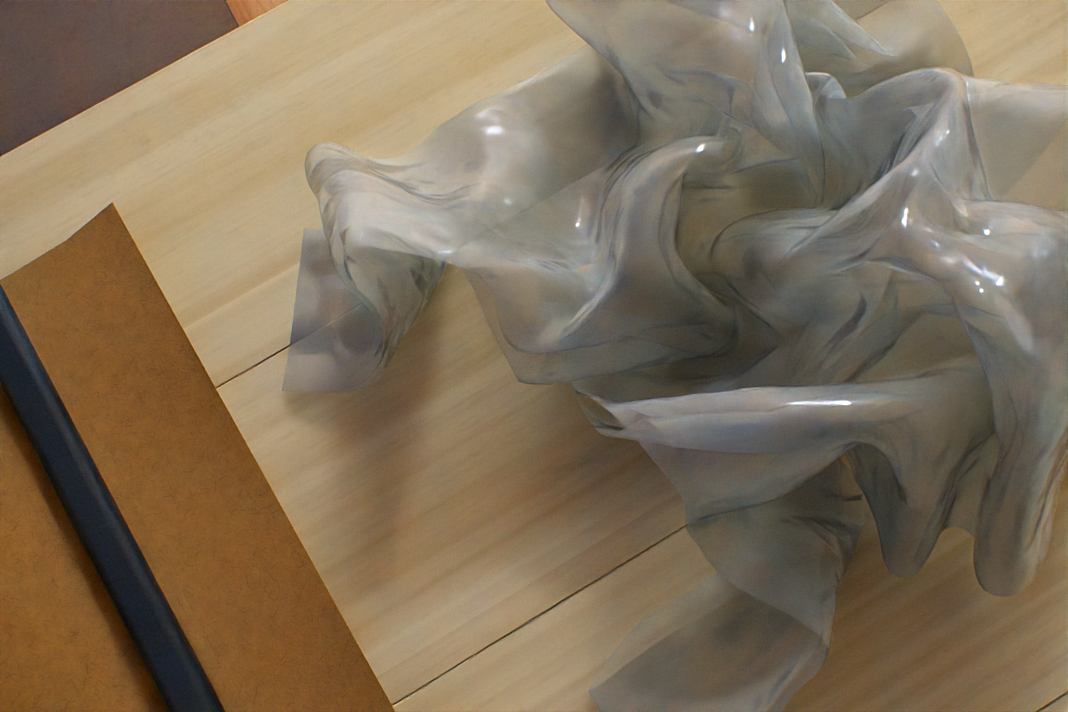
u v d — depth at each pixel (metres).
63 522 0.414
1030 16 0.452
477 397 0.424
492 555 0.413
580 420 0.422
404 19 0.455
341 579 0.411
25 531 0.413
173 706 0.392
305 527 0.415
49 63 0.923
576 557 0.412
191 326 0.431
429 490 0.417
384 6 0.456
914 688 0.402
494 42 0.452
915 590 0.409
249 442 0.422
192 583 0.410
